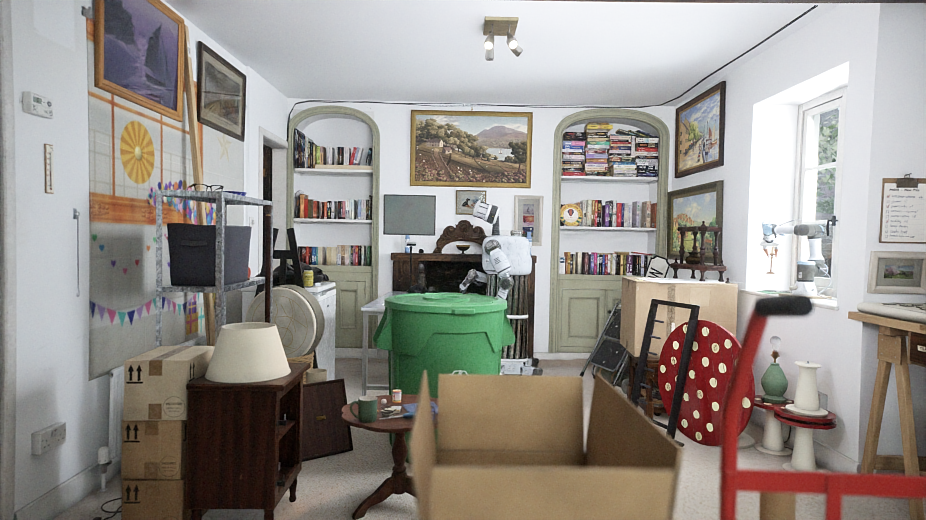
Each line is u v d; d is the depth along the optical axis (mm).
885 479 969
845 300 3124
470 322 3038
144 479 2343
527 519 796
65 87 2550
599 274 5724
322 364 4125
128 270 3032
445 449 1267
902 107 2959
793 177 4147
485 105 5624
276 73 4768
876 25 2959
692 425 3620
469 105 5623
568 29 3641
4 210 2212
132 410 2317
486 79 4794
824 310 3295
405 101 5618
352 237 5940
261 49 4168
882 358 2804
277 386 2294
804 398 3126
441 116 5604
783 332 3693
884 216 2963
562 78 4726
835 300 3461
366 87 5132
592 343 5721
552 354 5697
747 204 4176
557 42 3879
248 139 4611
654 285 4009
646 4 3251
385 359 5659
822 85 3626
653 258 5660
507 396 1287
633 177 5672
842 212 3162
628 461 1004
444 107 5623
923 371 3006
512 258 4383
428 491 947
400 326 3106
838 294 3180
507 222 5665
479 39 3847
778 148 4139
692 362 3649
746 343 891
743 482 968
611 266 5712
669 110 5636
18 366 2315
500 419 1279
